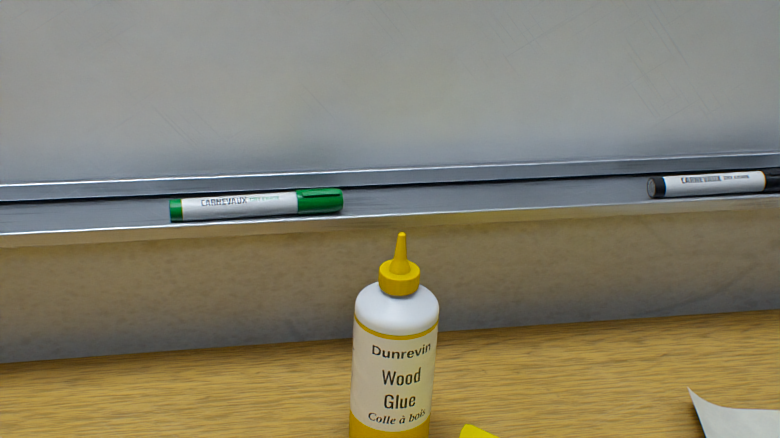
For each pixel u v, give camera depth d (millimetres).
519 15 917
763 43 972
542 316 1084
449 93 938
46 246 950
